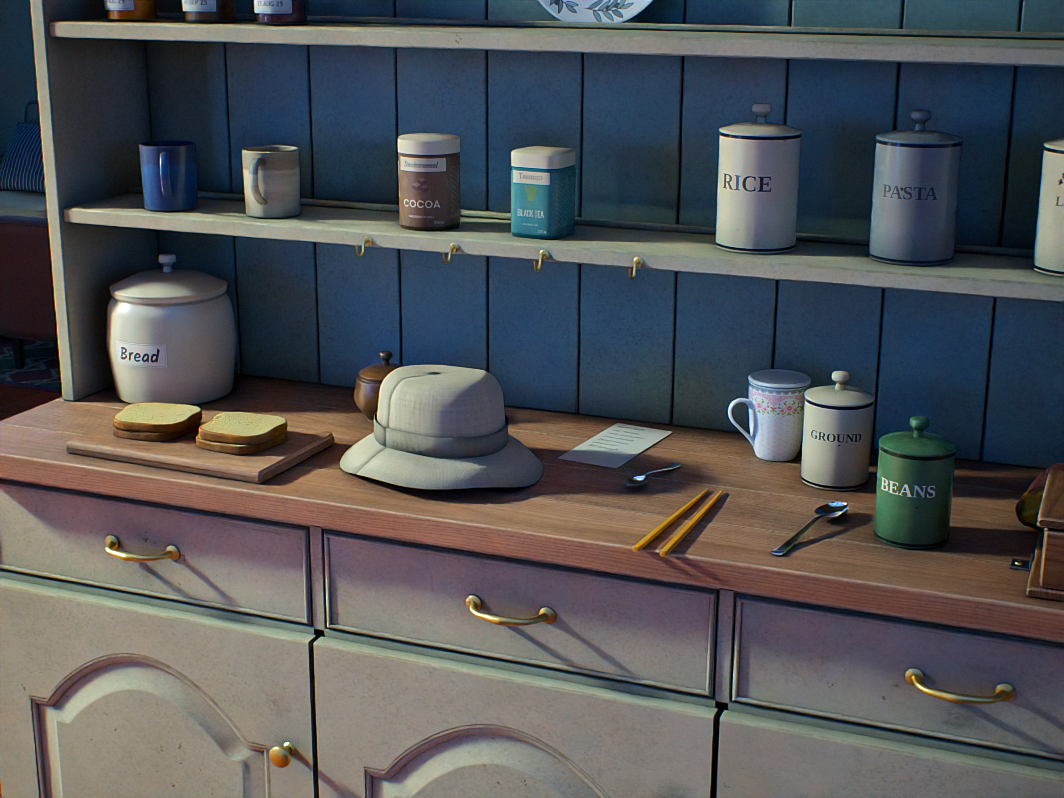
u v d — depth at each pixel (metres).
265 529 2.057
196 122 2.450
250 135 2.420
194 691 2.153
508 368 2.357
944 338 2.102
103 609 2.167
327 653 2.043
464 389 2.002
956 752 1.775
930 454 1.776
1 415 5.433
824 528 1.877
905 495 1.795
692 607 1.854
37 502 2.192
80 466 2.089
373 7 2.288
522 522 1.890
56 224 2.310
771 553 1.792
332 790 2.098
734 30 2.033
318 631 2.068
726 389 2.236
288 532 2.045
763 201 1.958
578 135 2.221
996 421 2.104
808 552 1.801
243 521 2.064
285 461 2.066
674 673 1.886
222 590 2.110
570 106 2.214
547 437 2.223
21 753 2.298
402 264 2.379
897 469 1.794
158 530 2.124
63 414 2.319
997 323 2.071
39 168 7.534
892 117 2.053
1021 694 1.731
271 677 2.088
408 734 2.028
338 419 2.303
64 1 2.261
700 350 2.236
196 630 2.115
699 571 1.789
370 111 2.333
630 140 2.194
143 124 2.470
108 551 2.122
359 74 2.324
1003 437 2.106
